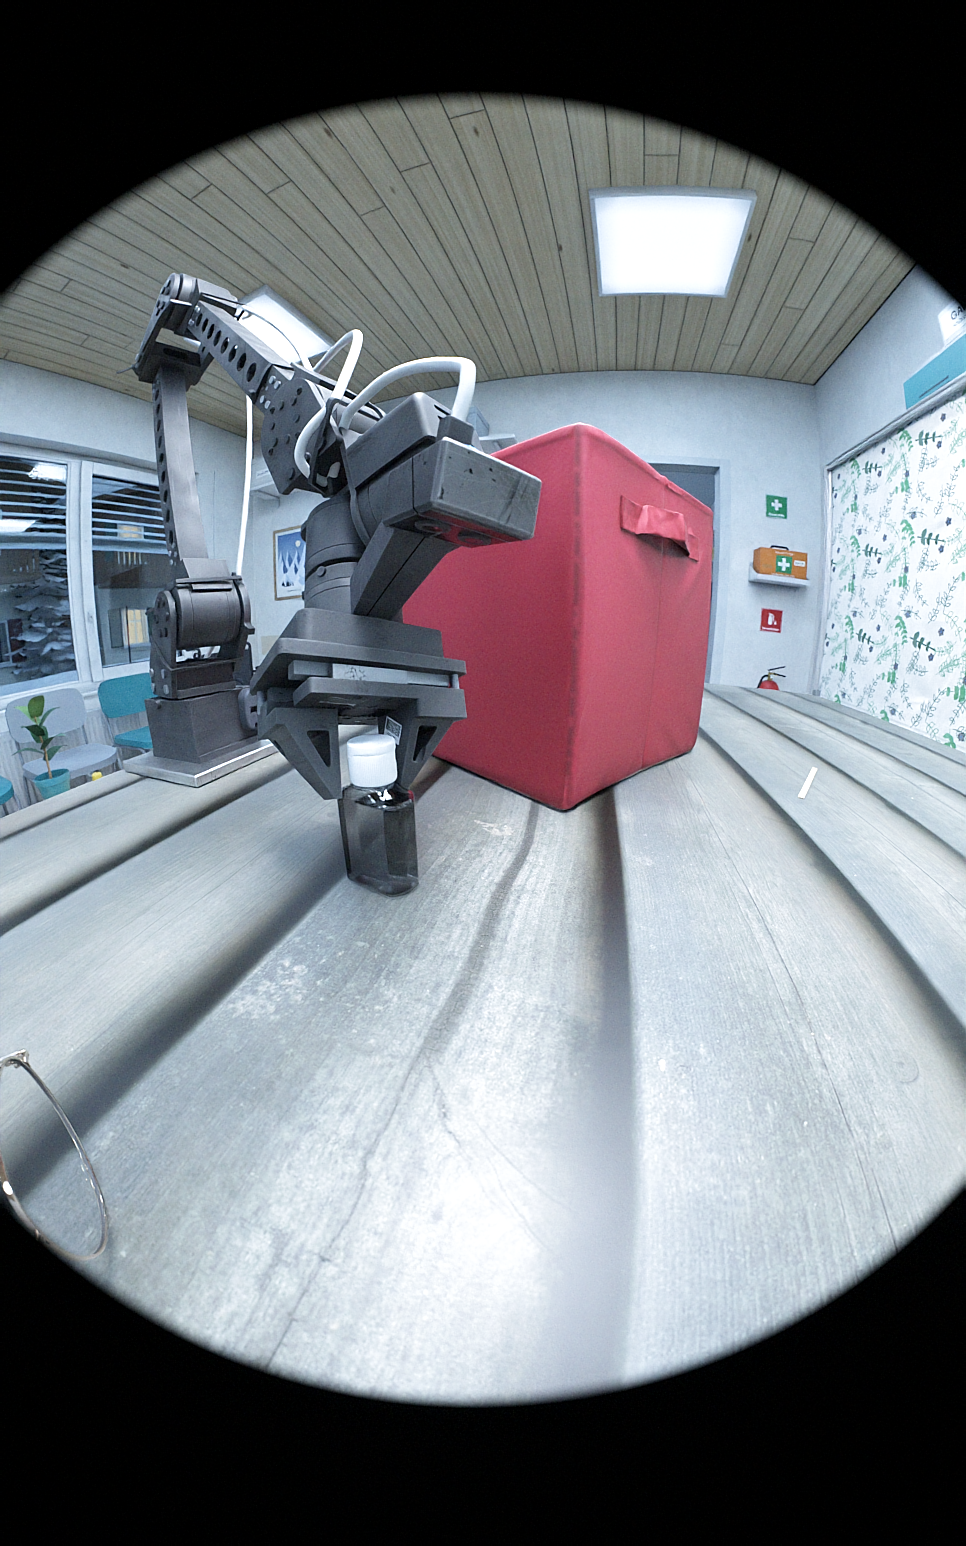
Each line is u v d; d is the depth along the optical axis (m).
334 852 0.253
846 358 1.224
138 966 0.142
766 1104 0.091
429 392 2.367
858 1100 0.081
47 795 0.976
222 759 0.388
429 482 0.111
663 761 0.430
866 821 0.271
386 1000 0.145
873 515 0.684
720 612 2.264
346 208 0.816
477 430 2.151
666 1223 0.064
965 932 0.134
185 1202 0.062
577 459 0.235
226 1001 0.135
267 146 0.474
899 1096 0.076
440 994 0.150
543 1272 0.056
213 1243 0.054
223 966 0.152
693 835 0.271
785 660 2.214
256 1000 0.138
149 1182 0.063
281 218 0.803
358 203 0.800
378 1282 0.053
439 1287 0.053
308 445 0.187
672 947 0.170
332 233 0.934
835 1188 0.058
